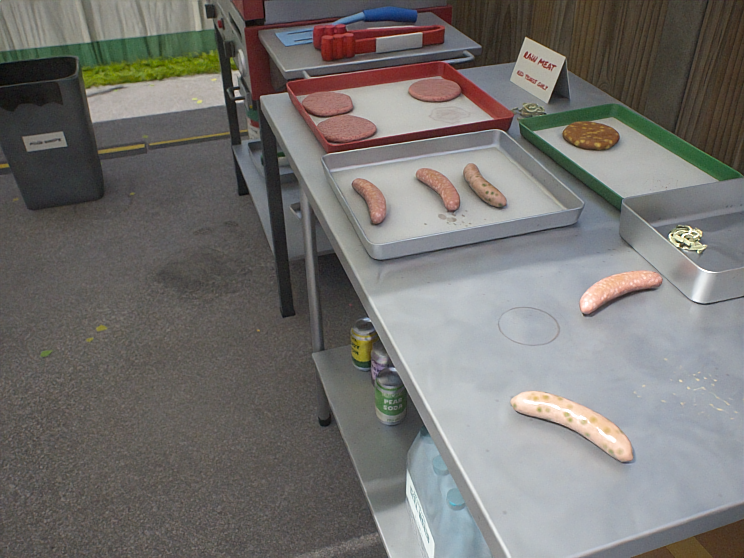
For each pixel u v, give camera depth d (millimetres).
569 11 1744
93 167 2683
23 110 2467
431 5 1744
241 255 2427
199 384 1912
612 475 593
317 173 1056
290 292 2096
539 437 629
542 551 536
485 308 782
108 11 3870
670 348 723
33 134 2528
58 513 1581
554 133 1149
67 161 2627
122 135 3268
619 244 883
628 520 557
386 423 1423
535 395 638
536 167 1012
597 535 547
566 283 818
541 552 536
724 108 1323
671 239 866
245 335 2077
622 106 1185
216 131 3287
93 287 2287
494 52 2165
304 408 1832
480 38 2236
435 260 861
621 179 1016
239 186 2751
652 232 821
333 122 1172
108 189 2837
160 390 1895
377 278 832
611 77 1637
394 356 738
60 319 2154
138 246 2485
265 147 1808
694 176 1020
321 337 1610
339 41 1427
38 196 2674
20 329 2117
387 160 1073
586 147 1093
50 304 2217
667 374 692
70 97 2491
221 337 2071
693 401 661
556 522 557
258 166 2411
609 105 1194
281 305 2122
